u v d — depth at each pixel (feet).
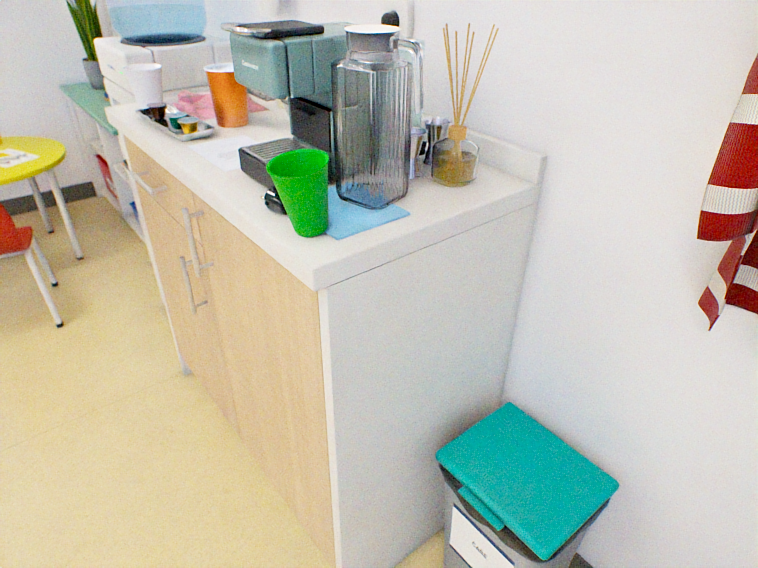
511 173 3.132
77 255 7.914
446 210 2.711
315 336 2.596
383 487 3.434
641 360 2.932
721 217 1.957
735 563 2.890
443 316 3.003
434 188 2.952
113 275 7.606
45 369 5.934
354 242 2.411
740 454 2.659
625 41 2.433
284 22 2.700
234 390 4.282
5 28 8.076
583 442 3.489
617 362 3.063
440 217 2.641
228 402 4.600
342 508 3.222
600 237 2.877
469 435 3.466
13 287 7.315
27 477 4.745
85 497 4.583
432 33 3.341
